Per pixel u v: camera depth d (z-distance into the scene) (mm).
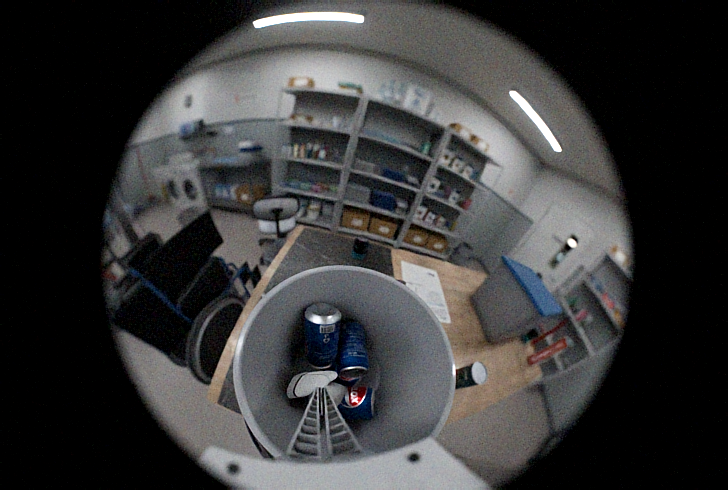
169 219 1286
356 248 581
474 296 609
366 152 1818
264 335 159
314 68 961
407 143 1697
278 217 1146
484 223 2424
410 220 2037
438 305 557
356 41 655
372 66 981
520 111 763
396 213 2059
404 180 1884
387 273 616
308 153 1532
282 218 1199
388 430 128
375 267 623
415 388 184
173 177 1148
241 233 1669
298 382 158
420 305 228
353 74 1064
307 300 241
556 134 593
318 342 213
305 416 78
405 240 2355
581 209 820
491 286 520
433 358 189
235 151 1614
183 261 377
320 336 212
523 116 802
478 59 439
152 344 179
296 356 291
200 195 1508
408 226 2104
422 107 1109
